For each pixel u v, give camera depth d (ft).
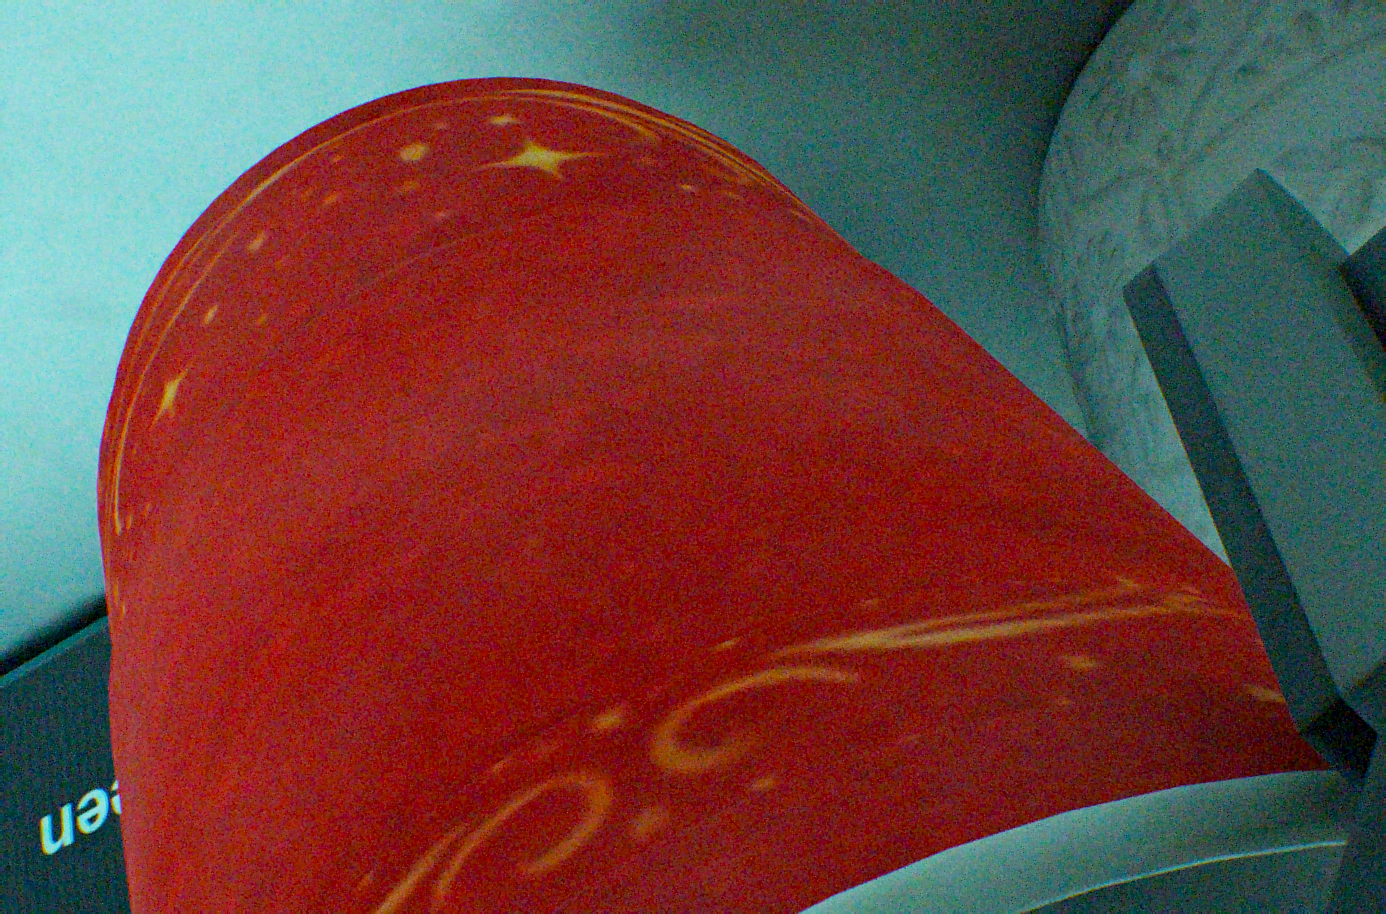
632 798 0.415
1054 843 0.358
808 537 0.467
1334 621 0.312
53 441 1.274
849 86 1.190
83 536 1.324
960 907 0.355
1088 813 0.361
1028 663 0.424
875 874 0.370
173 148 1.159
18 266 1.193
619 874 0.398
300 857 0.464
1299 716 0.305
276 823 0.477
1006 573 0.458
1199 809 0.362
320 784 0.472
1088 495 0.502
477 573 0.485
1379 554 0.314
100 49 1.115
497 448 0.514
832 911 0.356
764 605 0.451
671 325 0.541
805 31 1.164
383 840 0.448
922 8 1.164
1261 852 0.362
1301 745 0.396
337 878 0.451
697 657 0.437
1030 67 1.197
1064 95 1.211
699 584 0.460
